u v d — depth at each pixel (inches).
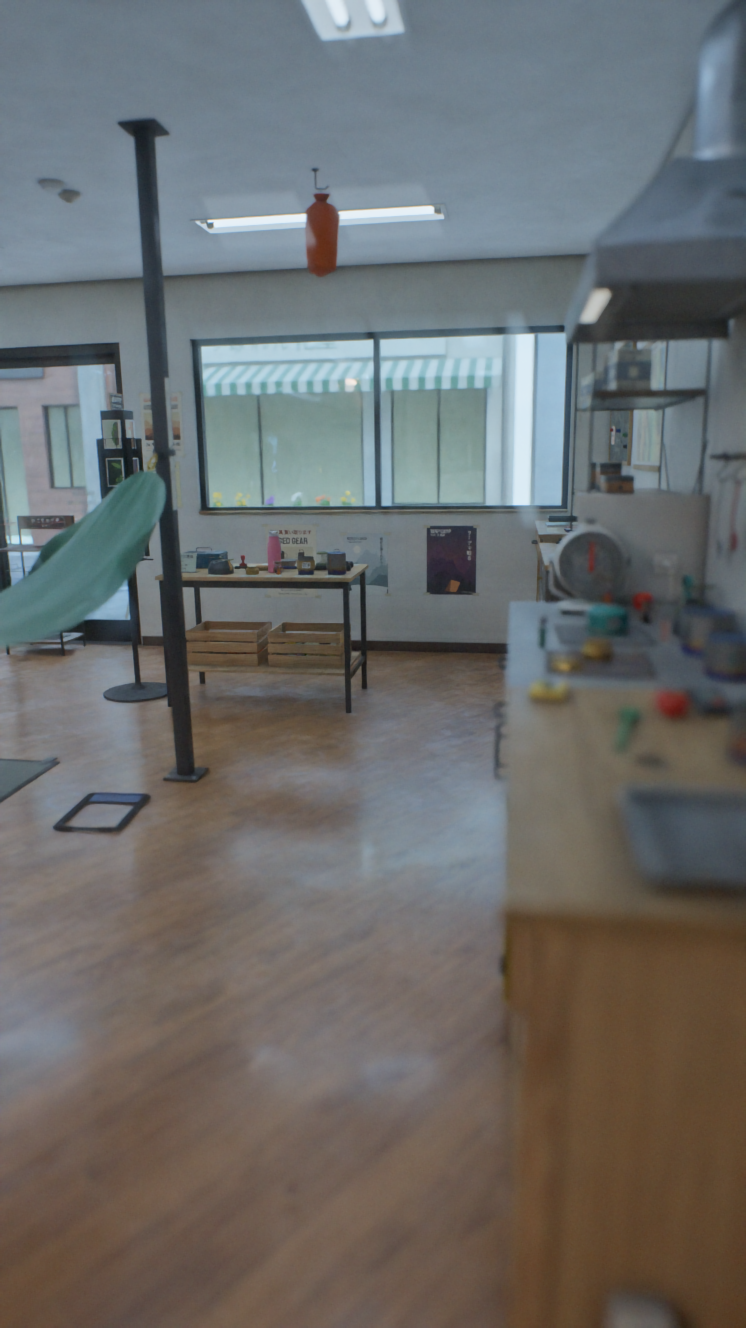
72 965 88.70
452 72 103.97
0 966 88.59
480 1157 63.44
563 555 97.38
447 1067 73.07
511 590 222.30
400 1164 62.93
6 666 220.25
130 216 163.80
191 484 229.88
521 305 205.83
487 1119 67.15
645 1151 37.34
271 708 179.73
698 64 71.72
